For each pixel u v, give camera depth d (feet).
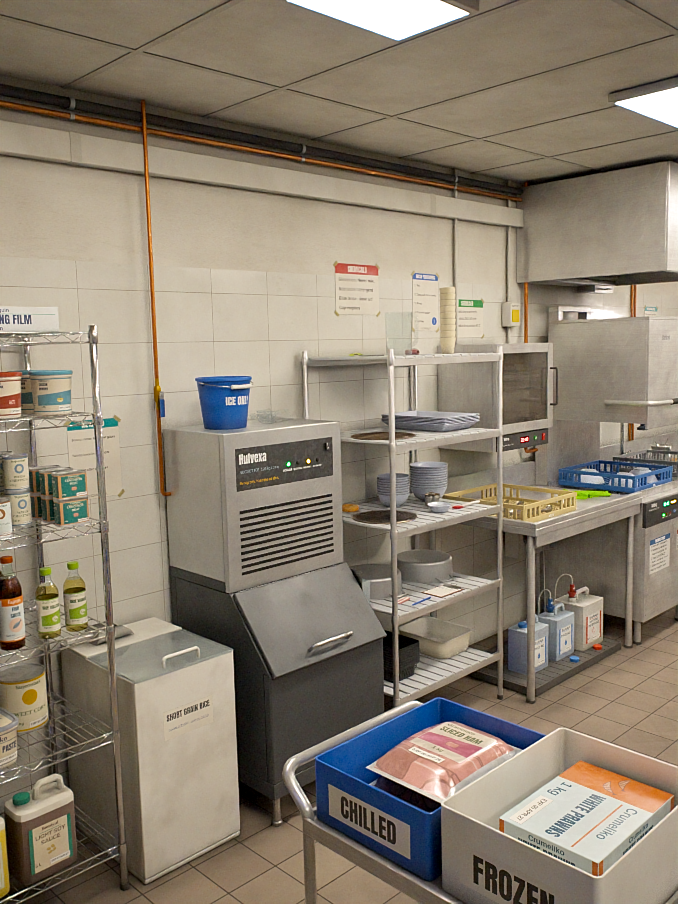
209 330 11.359
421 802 5.341
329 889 8.949
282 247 12.159
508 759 5.616
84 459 10.191
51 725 9.976
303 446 10.844
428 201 14.110
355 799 5.195
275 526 10.590
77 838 10.009
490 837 4.451
